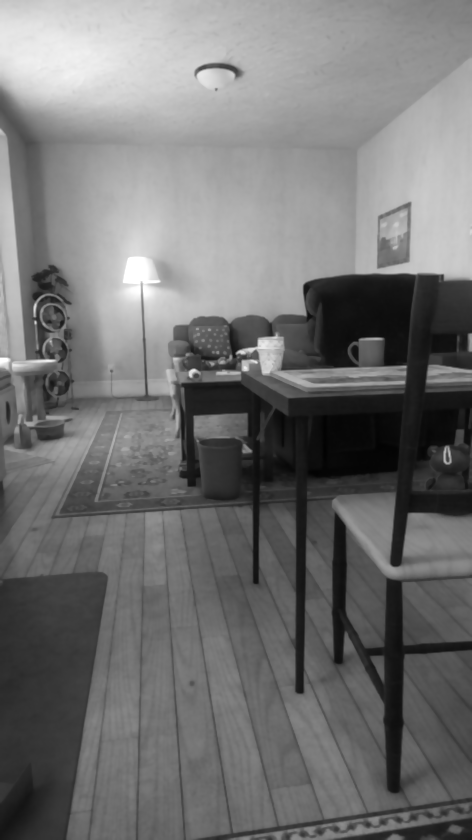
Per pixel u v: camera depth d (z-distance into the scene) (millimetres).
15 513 2663
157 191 6217
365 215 6299
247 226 6421
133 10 3446
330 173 6454
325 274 6645
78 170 6064
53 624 1672
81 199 6118
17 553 2203
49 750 1182
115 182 6138
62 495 2908
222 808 1040
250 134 5838
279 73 4385
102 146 6058
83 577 1974
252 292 6557
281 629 1630
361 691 1355
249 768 1131
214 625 1659
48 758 1161
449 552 1056
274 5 3423
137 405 5910
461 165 4359
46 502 2815
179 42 3858
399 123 5369
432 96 4743
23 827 1004
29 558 2155
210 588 1886
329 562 2065
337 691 1357
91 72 4297
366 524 1205
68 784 1095
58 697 1348
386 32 3781
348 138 6039
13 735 1227
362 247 6430
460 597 1791
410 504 973
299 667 1340
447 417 2937
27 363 5039
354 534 1205
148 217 6249
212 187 6293
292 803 1048
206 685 1389
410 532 1156
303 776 1109
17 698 1347
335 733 1221
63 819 1018
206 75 4245
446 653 1499
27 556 2173
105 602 1807
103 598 1824
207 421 4872
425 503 971
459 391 1254
